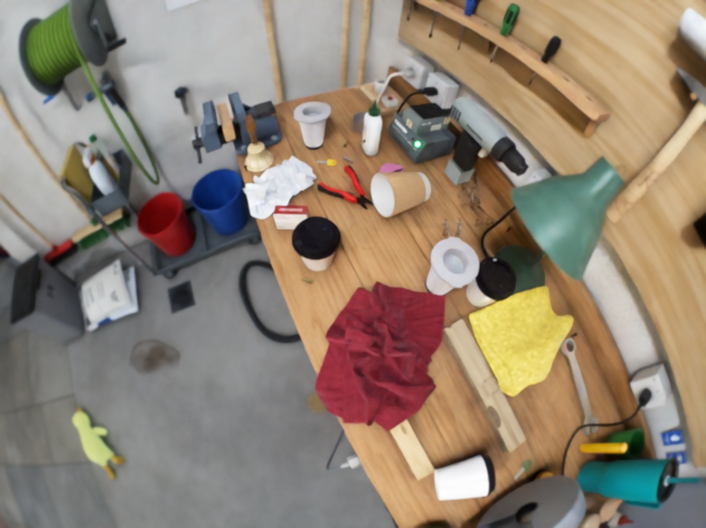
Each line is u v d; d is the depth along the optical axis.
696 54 0.121
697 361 0.236
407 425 0.458
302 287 0.595
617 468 0.292
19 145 0.634
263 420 1.185
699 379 0.224
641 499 0.185
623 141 0.332
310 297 0.586
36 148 0.717
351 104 0.908
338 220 0.677
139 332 1.319
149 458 0.989
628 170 0.344
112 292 1.251
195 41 0.858
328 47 1.168
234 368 1.295
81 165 0.837
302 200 0.700
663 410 0.329
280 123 0.843
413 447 0.437
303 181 0.685
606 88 0.318
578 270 0.288
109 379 1.157
